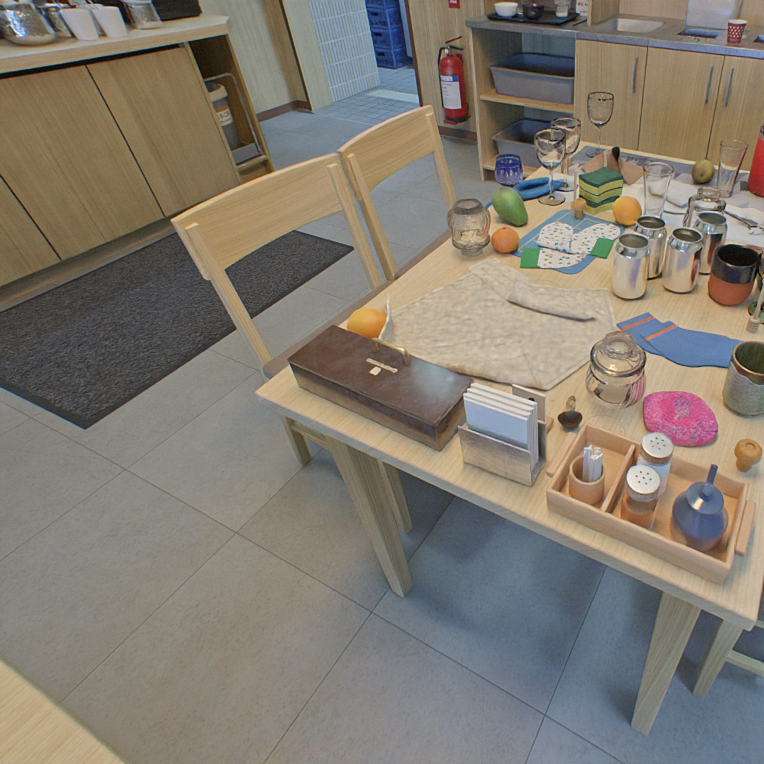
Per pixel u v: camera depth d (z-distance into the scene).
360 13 4.286
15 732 0.497
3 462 1.577
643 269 0.969
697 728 1.077
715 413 0.791
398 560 1.189
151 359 1.911
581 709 1.100
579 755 1.043
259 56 3.791
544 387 0.818
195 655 1.179
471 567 1.329
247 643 1.196
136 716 1.099
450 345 0.894
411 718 1.088
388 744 1.056
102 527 1.414
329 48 4.119
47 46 2.072
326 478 1.530
